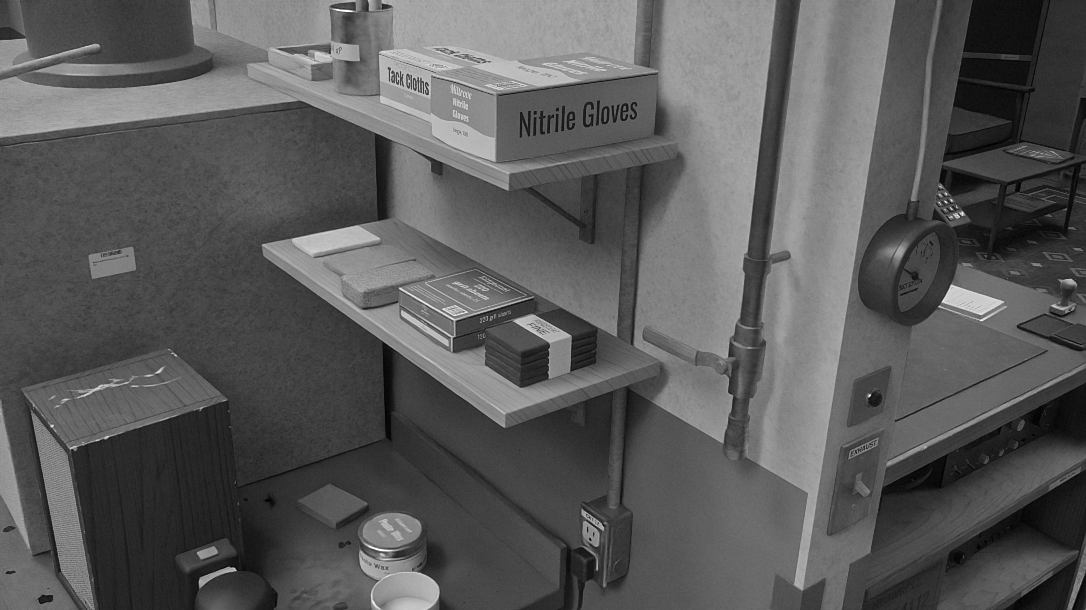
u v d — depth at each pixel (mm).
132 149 1437
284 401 1721
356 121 1234
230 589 1287
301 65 1374
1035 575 2391
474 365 1217
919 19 955
